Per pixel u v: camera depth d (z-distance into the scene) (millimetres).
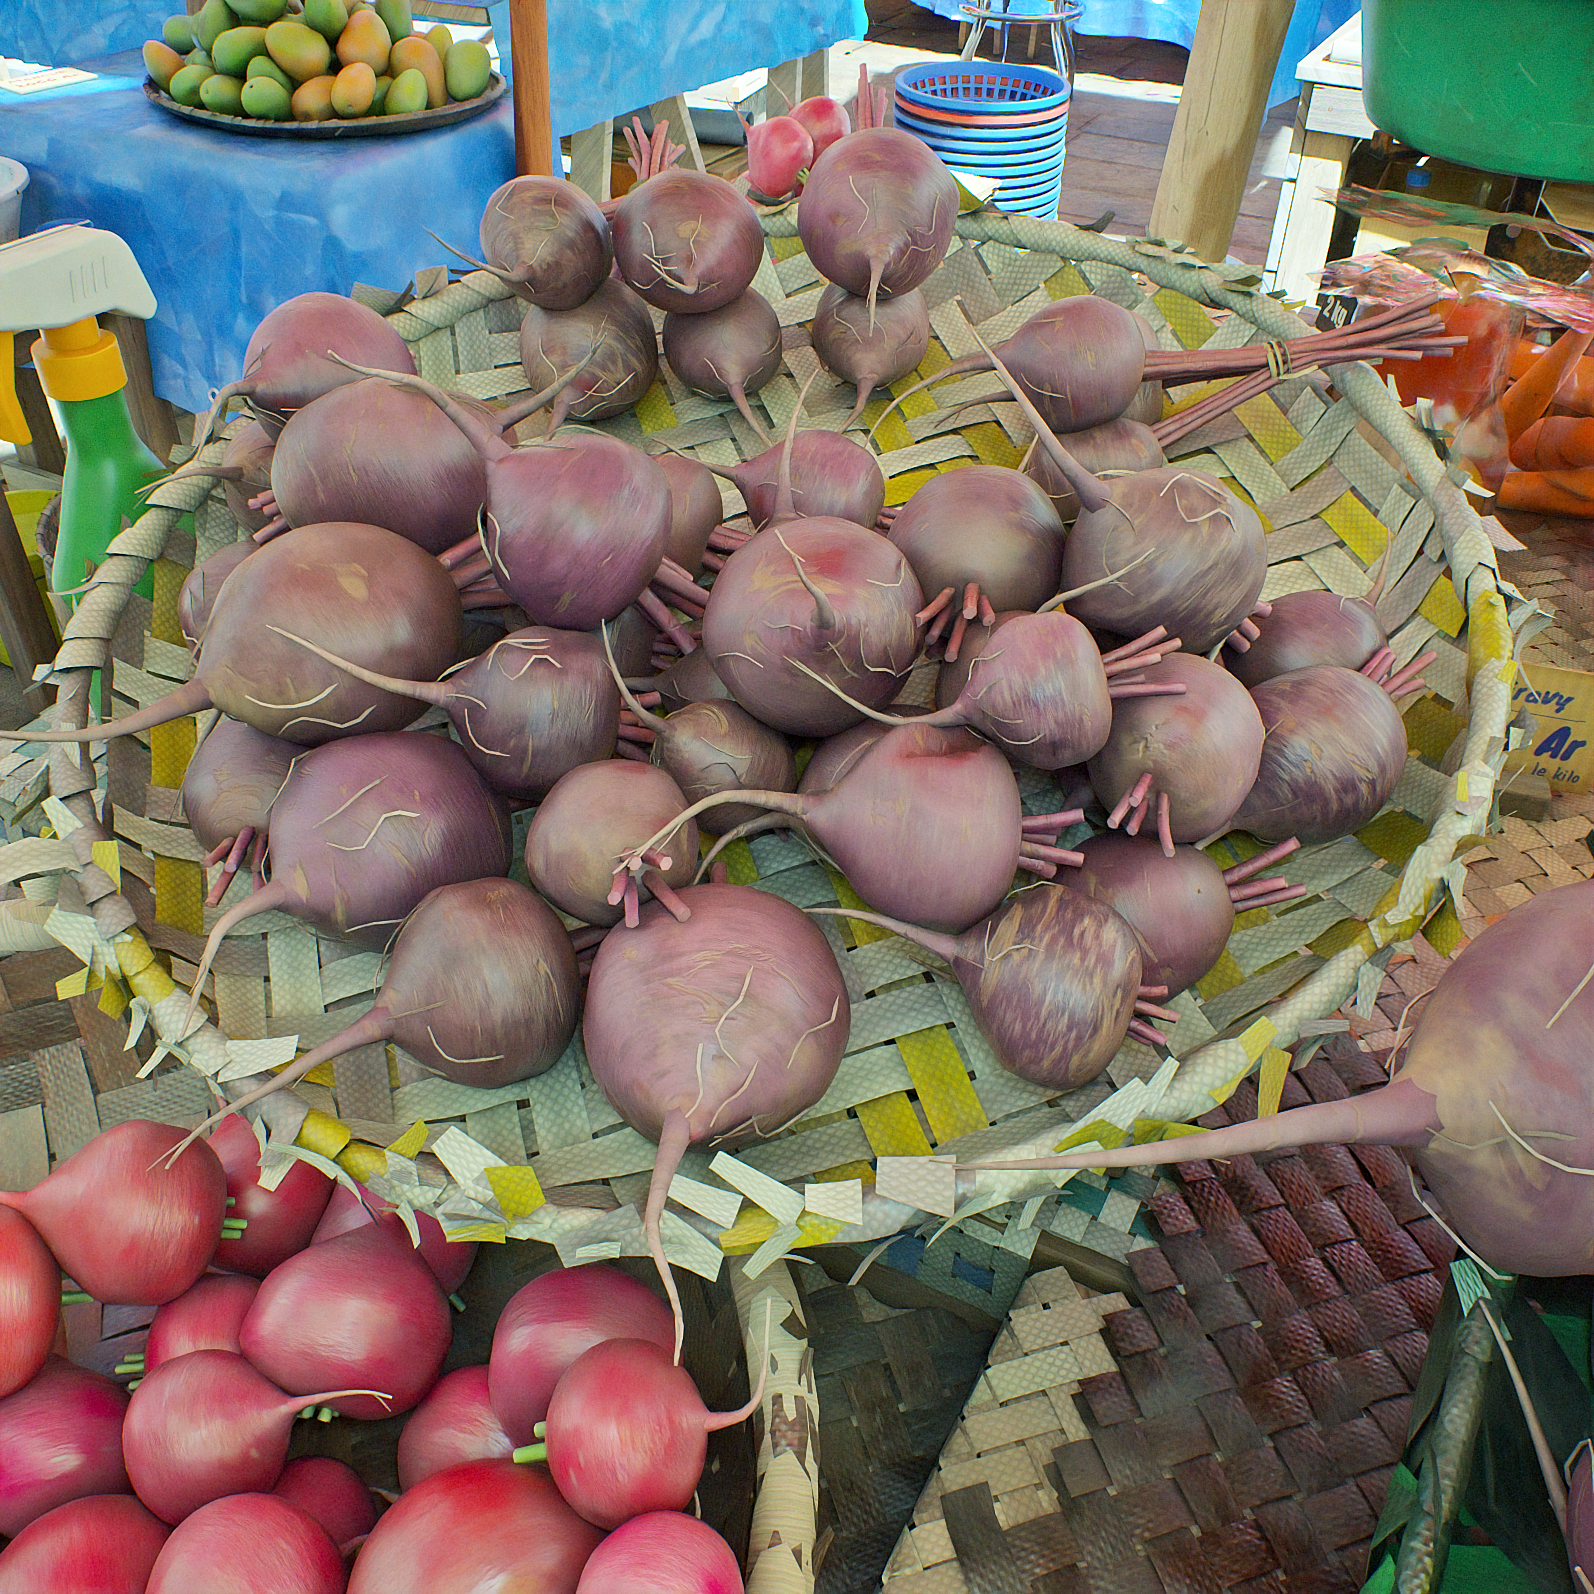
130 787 473
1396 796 441
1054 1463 422
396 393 452
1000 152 2682
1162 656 383
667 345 588
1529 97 847
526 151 1996
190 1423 373
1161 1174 503
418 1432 400
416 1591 323
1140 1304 472
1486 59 848
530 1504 338
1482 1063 286
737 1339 405
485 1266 482
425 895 403
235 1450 375
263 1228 448
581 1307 376
